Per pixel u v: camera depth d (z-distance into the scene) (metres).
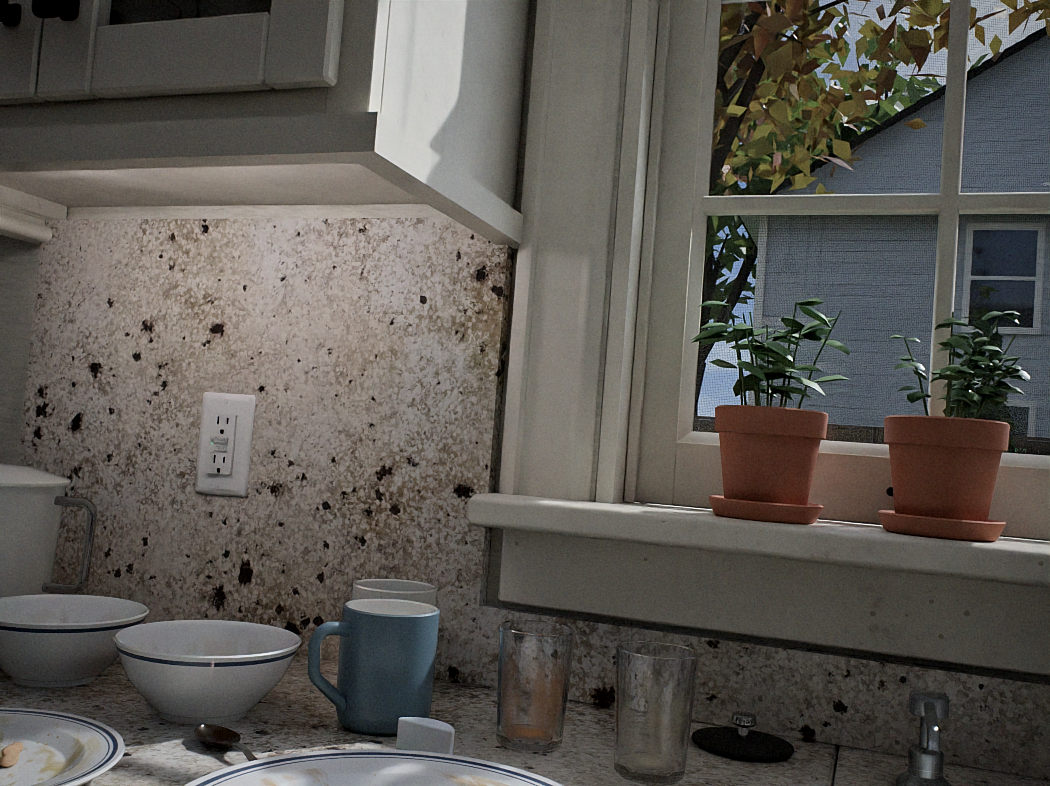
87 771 0.637
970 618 0.874
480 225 0.959
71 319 1.228
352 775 0.674
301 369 1.114
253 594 1.113
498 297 1.041
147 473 1.173
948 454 0.840
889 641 0.894
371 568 1.067
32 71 0.852
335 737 0.806
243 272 1.149
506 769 0.694
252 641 0.913
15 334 1.284
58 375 1.229
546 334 1.029
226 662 0.784
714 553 0.952
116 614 0.985
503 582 1.020
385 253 1.090
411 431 1.063
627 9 1.040
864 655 0.916
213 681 0.786
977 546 0.819
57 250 1.244
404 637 0.818
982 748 0.860
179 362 1.170
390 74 0.792
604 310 1.024
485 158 0.982
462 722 0.878
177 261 1.182
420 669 0.828
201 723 0.813
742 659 0.932
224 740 0.768
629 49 1.036
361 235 1.101
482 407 1.038
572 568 0.997
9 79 0.859
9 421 1.277
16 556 1.003
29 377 1.244
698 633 0.968
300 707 0.885
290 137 0.762
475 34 0.943
